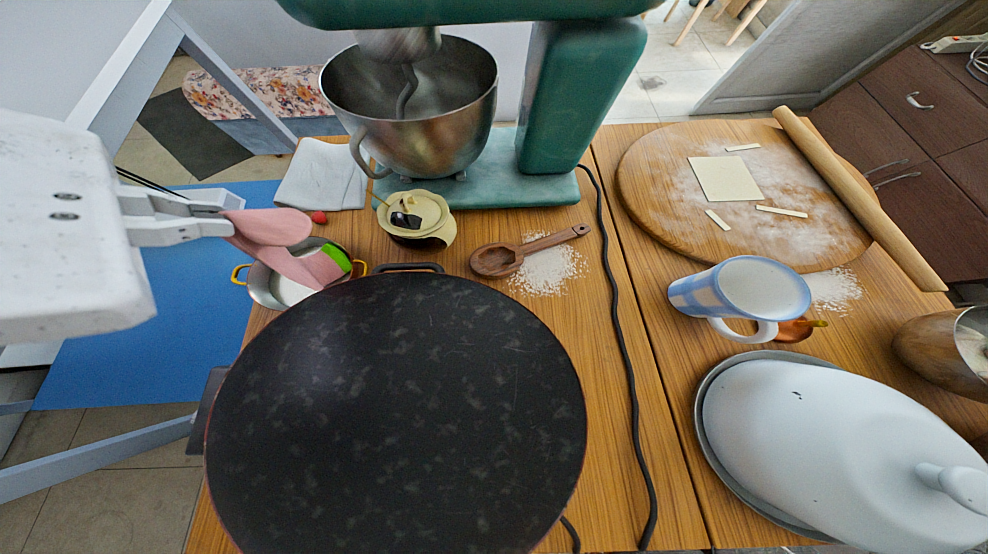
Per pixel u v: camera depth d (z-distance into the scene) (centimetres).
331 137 46.8
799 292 26.2
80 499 91.2
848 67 131.7
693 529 25.4
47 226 11.5
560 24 20.7
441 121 23.7
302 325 25.6
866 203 35.1
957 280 93.0
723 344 31.9
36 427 100.1
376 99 33.4
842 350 31.5
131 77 46.7
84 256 11.3
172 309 93.0
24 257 10.3
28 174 12.6
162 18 52.7
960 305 107.6
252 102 74.1
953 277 93.7
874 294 34.0
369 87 31.9
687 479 26.9
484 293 27.2
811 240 35.2
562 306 34.1
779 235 35.6
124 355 87.2
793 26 111.1
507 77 129.7
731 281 31.7
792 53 122.8
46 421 100.8
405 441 20.1
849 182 36.4
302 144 42.7
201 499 27.2
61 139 14.9
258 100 76.0
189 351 87.2
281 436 21.0
